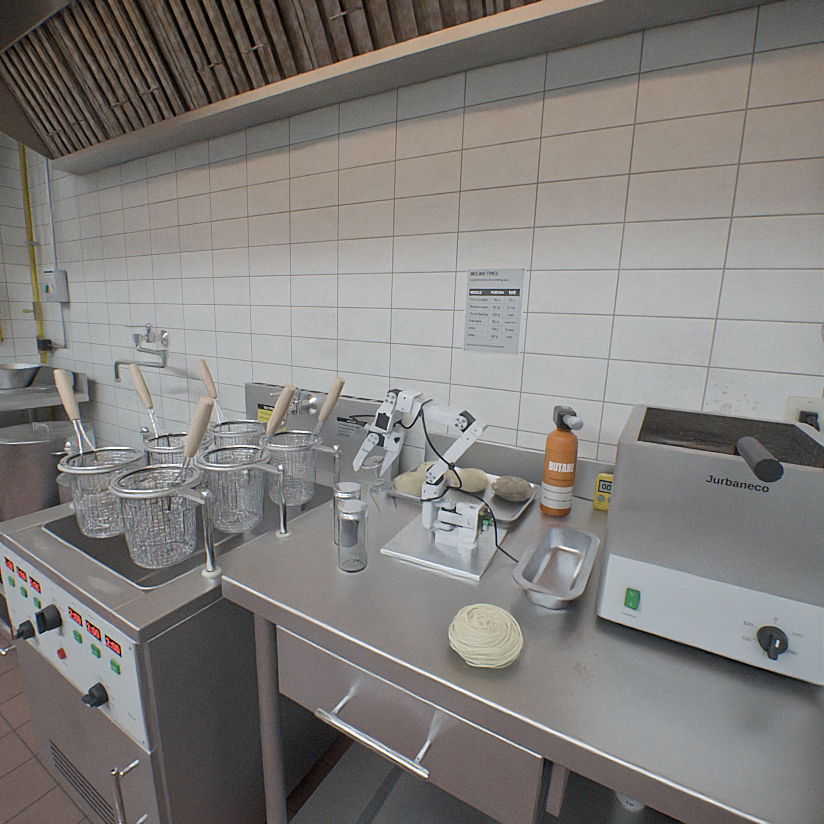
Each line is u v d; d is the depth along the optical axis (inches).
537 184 40.70
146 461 46.89
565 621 24.61
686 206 35.29
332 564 29.51
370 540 32.92
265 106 50.70
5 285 91.33
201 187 63.25
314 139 52.21
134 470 34.77
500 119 41.39
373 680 22.61
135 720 28.14
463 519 31.25
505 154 41.68
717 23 32.30
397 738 22.43
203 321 67.53
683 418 31.45
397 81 44.39
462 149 43.65
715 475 20.29
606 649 22.50
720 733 17.73
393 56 40.42
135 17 50.79
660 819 36.77
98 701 29.22
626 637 23.42
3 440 63.10
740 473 19.78
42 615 31.21
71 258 85.01
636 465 21.94
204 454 39.53
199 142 62.07
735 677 20.74
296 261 56.48
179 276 68.82
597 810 37.50
